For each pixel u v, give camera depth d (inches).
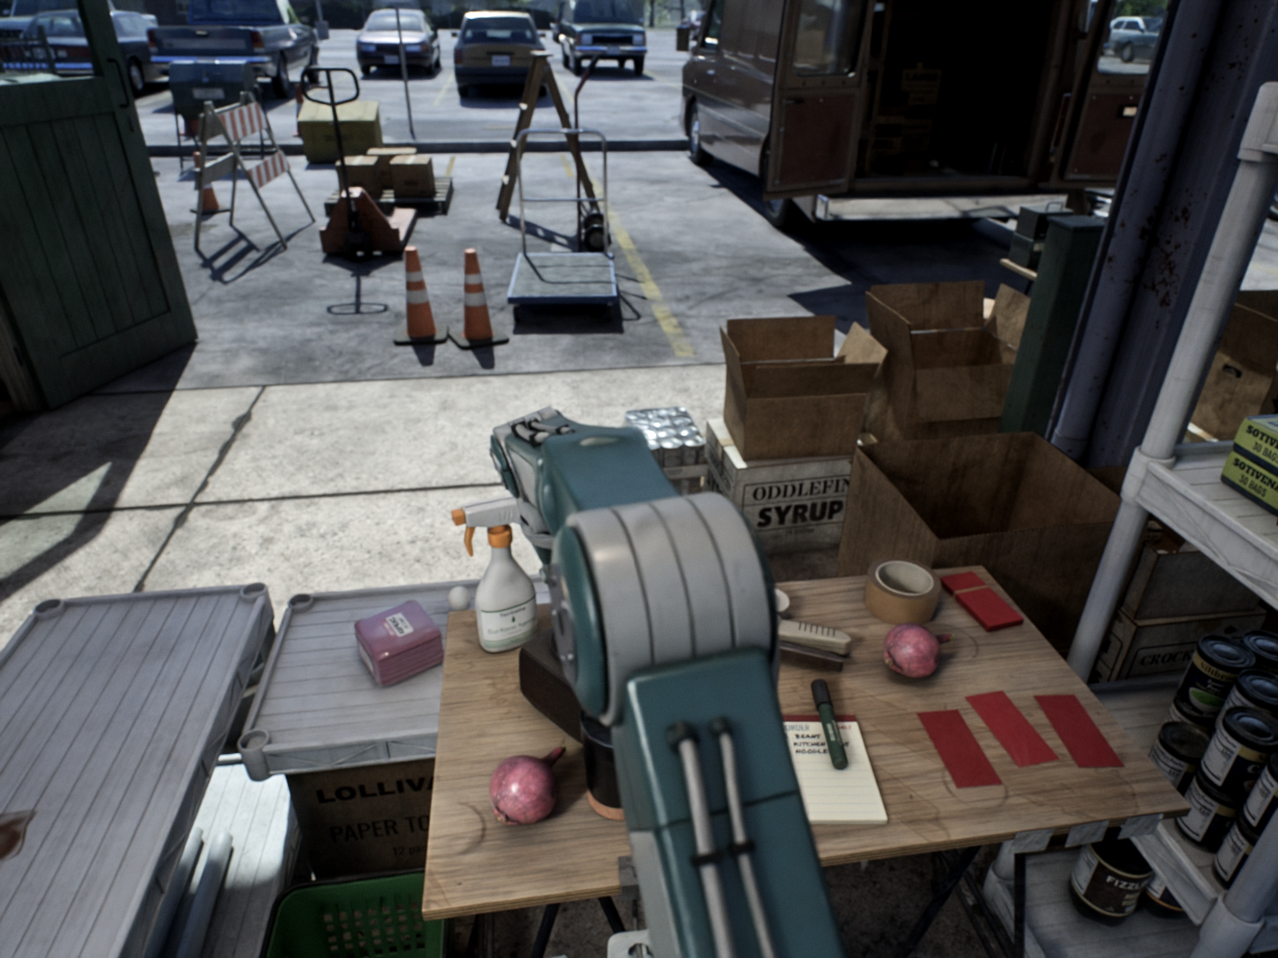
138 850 42.36
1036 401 86.58
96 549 102.14
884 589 45.66
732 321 100.53
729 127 298.47
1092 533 52.59
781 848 12.69
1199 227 62.28
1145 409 69.73
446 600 64.72
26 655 55.02
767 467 95.57
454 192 305.59
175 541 103.82
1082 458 81.05
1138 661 56.84
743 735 13.24
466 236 245.95
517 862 32.87
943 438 62.74
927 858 65.66
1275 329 102.50
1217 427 113.25
